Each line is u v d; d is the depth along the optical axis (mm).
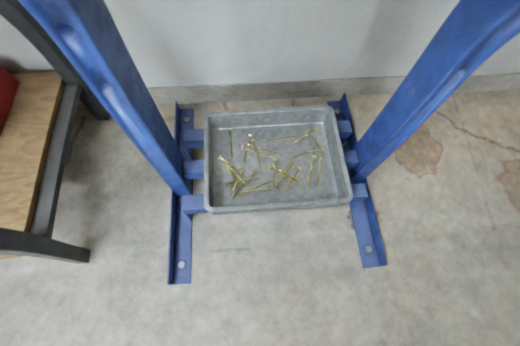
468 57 386
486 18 348
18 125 706
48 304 734
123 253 796
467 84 1021
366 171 790
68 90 776
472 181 911
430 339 721
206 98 988
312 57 855
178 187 787
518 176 922
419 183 904
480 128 998
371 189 892
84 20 295
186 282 765
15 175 650
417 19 743
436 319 741
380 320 740
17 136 693
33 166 660
